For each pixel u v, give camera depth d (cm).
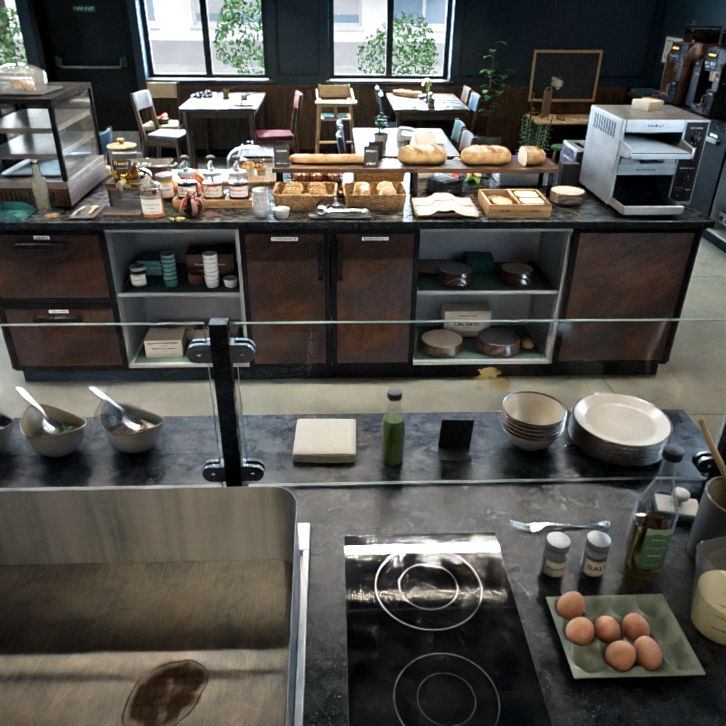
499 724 101.2
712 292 474.1
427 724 101.1
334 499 144.9
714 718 102.4
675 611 119.9
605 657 108.5
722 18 651.2
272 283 329.9
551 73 788.9
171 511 122.7
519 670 109.2
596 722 101.7
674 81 624.4
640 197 340.8
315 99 793.2
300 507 142.6
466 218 319.7
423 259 372.8
